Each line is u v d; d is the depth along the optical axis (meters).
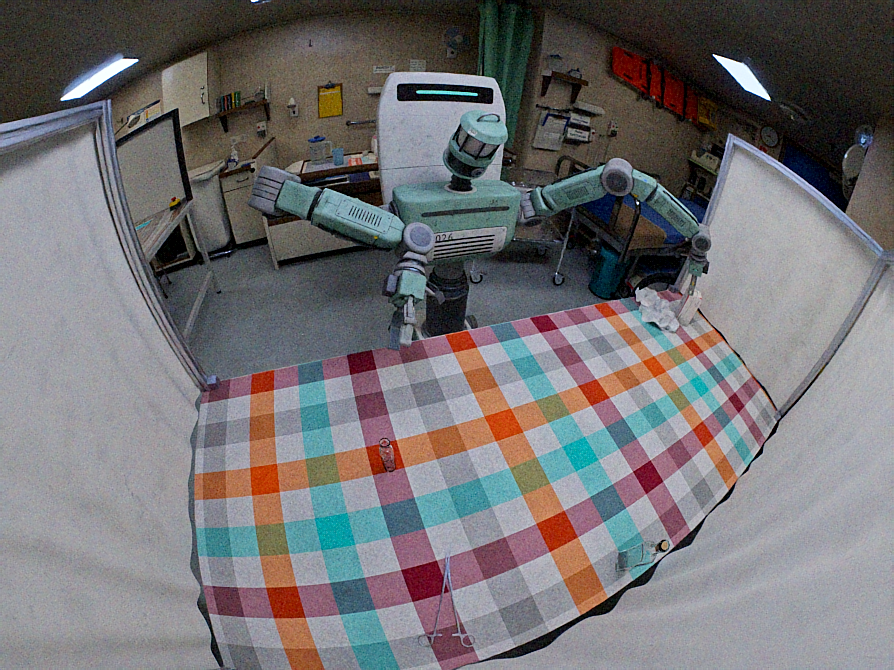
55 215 0.153
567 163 2.433
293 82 1.998
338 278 2.308
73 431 0.190
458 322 1.284
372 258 2.520
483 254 1.068
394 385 0.766
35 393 0.121
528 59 1.809
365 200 2.249
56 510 0.101
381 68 2.185
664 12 0.686
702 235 0.728
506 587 0.449
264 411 0.677
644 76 1.788
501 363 0.835
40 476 0.093
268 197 0.545
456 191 0.897
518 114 2.215
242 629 0.309
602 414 0.731
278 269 2.370
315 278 2.299
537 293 2.313
